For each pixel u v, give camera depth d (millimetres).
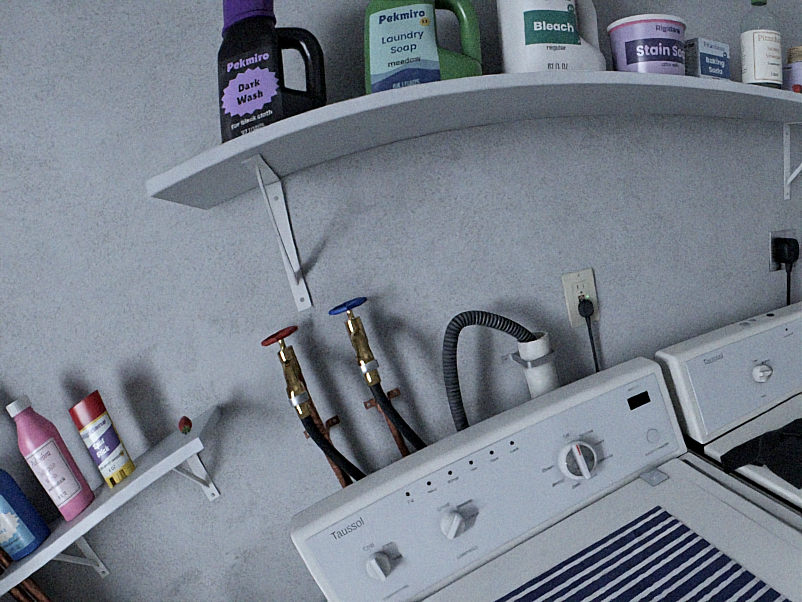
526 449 689
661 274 986
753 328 982
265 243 417
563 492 739
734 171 995
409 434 635
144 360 308
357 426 642
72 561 209
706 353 900
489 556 664
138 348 294
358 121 326
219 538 483
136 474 284
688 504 750
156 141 196
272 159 296
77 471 208
